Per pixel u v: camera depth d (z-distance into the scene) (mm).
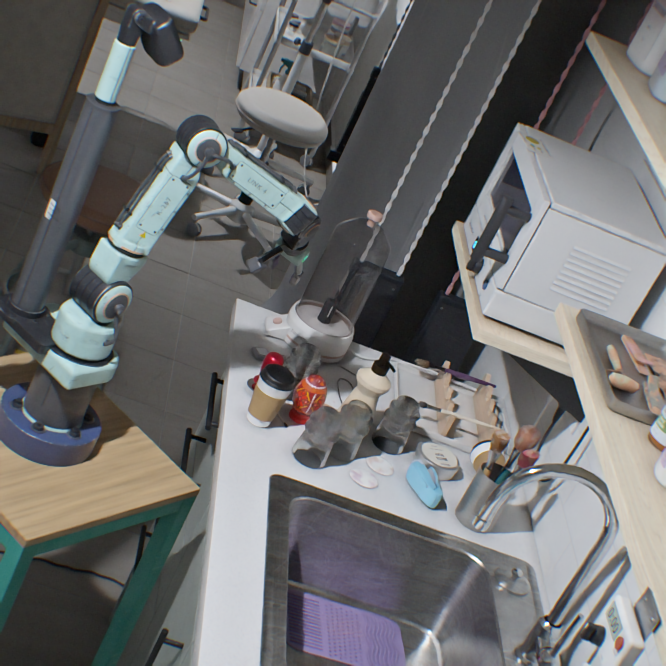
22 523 2186
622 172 2720
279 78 6151
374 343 4393
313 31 5639
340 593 2539
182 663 2321
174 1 5119
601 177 2635
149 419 4127
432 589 2543
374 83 4505
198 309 4799
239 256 5266
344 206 4233
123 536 3636
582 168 2633
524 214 2425
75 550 3515
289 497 2427
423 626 2572
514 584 2477
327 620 2472
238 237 5400
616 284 2472
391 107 4095
